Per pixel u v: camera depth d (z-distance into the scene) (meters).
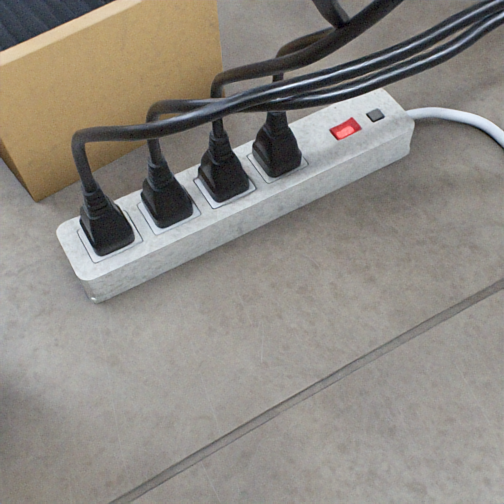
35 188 0.461
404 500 0.358
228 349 0.407
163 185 0.398
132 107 0.466
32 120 0.420
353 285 0.430
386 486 0.362
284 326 0.415
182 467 0.372
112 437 0.379
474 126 0.504
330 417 0.383
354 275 0.434
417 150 0.493
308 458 0.370
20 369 0.403
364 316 0.418
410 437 0.376
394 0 0.224
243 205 0.429
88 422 0.384
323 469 0.367
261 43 0.561
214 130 0.392
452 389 0.391
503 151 0.490
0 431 0.383
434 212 0.461
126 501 0.363
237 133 0.506
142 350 0.408
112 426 0.382
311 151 0.454
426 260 0.440
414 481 0.363
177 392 0.392
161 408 0.387
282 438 0.376
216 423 0.382
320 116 0.472
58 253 0.448
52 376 0.400
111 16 0.404
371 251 0.444
